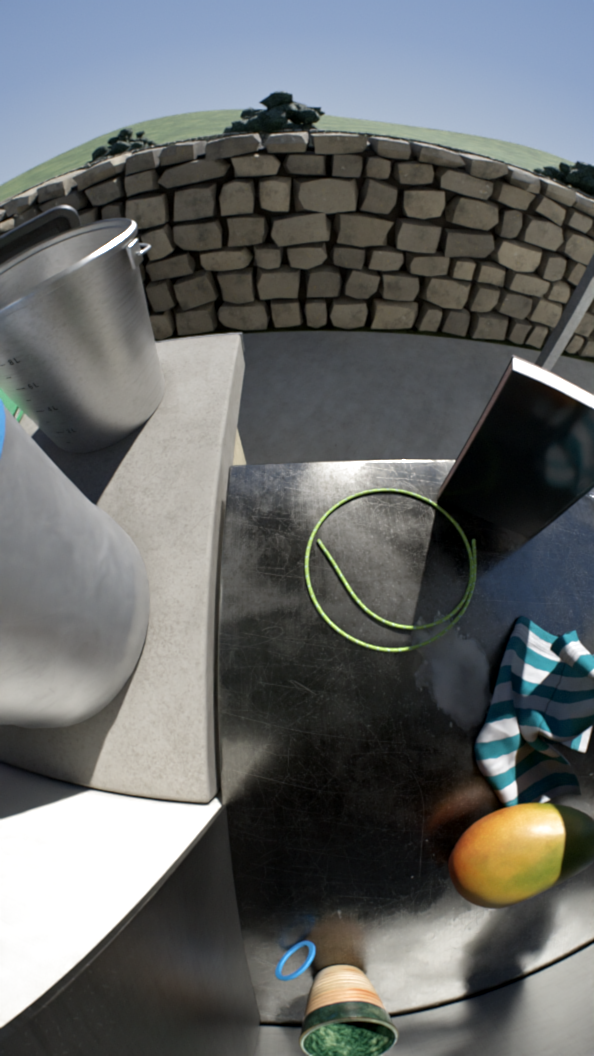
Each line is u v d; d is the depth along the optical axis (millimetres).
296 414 1527
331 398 1589
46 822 149
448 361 1810
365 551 389
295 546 387
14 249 437
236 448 710
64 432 383
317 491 423
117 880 107
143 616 319
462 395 1672
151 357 421
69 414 357
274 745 289
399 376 1704
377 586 370
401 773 281
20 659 162
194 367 527
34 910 56
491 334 1935
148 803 244
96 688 255
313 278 1595
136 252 287
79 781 245
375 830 252
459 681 325
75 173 929
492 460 333
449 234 1373
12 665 156
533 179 1039
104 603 254
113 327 318
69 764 251
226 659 324
